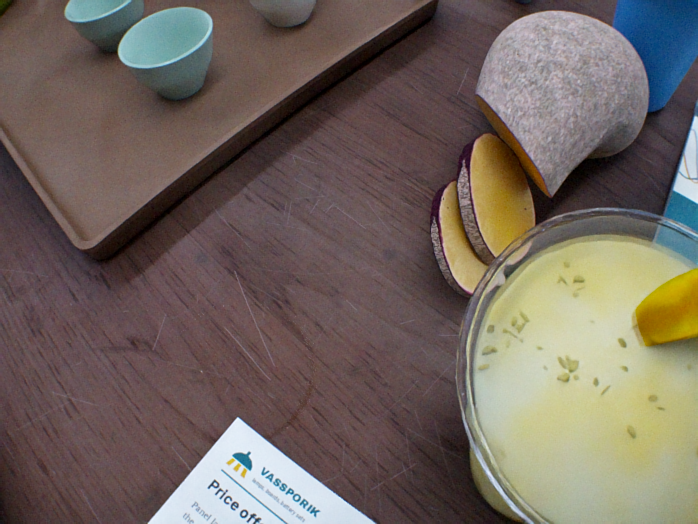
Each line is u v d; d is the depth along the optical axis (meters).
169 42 0.350
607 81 0.236
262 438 0.237
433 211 0.246
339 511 0.219
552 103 0.226
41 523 0.218
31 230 0.306
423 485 0.224
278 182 0.311
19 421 0.244
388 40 0.360
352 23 0.378
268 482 0.227
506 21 0.380
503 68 0.234
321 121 0.333
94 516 0.220
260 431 0.240
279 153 0.322
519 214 0.265
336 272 0.279
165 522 0.218
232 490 0.225
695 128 0.309
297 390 0.249
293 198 0.304
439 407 0.241
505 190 0.257
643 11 0.261
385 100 0.340
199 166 0.296
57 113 0.353
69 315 0.274
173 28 0.345
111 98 0.355
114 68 0.373
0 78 0.386
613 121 0.250
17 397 0.251
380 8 0.387
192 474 0.229
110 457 0.235
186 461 0.233
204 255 0.289
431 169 0.310
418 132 0.325
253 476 0.228
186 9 0.334
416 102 0.338
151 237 0.297
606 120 0.244
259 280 0.279
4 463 0.233
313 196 0.304
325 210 0.299
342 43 0.366
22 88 0.374
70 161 0.327
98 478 0.230
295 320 0.267
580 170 0.305
